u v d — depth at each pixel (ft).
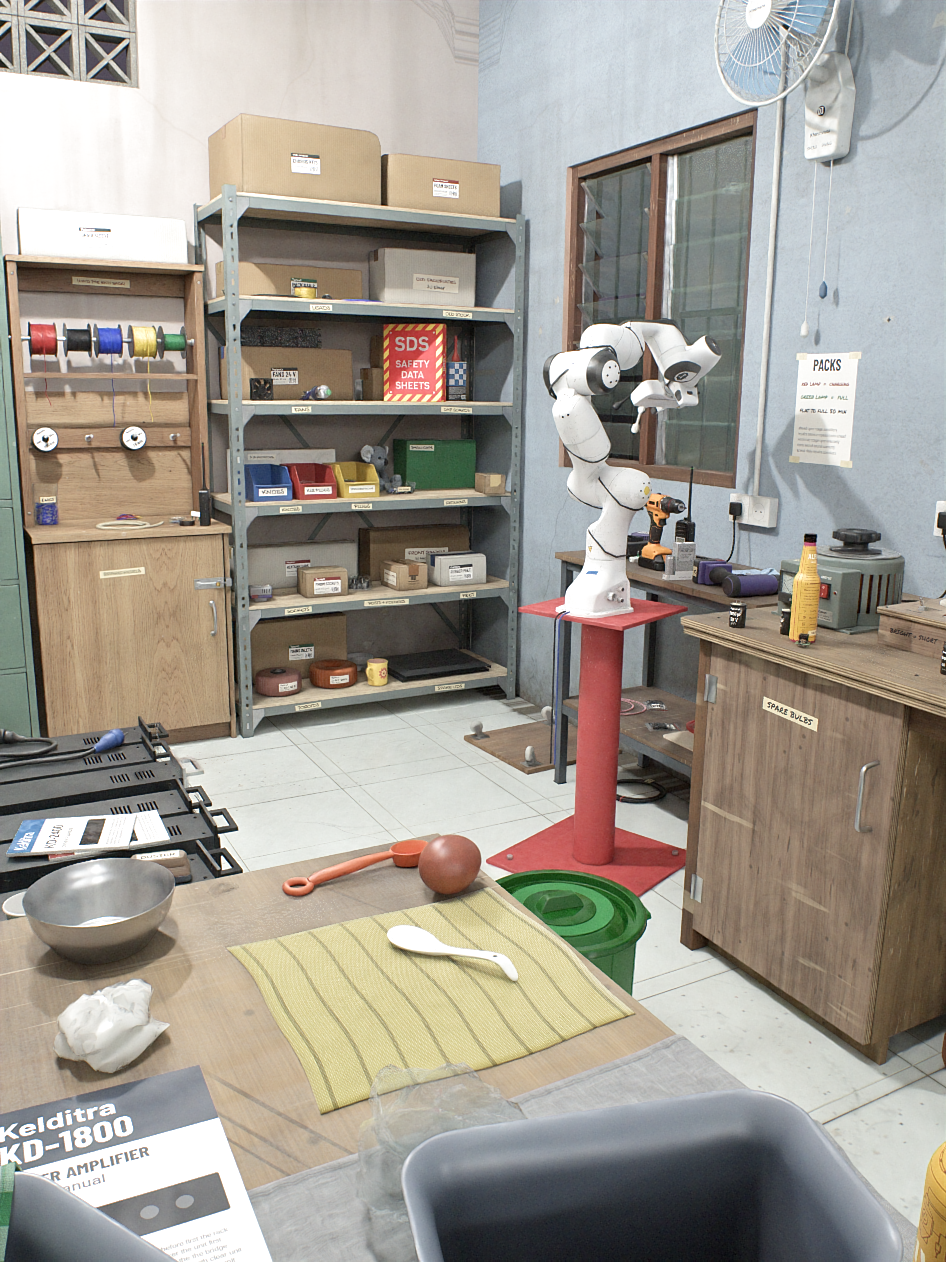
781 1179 1.696
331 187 12.416
